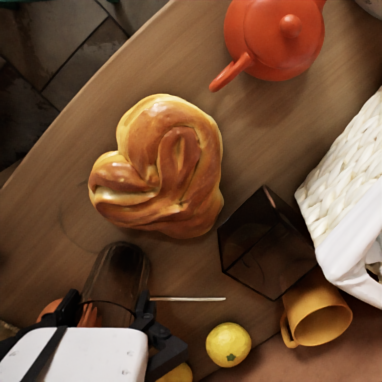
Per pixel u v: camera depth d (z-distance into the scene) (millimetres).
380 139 252
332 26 271
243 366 437
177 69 259
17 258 297
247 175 317
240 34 206
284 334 364
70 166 271
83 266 320
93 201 264
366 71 297
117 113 262
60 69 856
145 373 171
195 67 262
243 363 441
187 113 239
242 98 283
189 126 242
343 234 217
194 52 256
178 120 235
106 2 807
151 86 260
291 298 336
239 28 205
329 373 343
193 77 265
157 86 261
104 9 817
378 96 289
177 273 351
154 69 254
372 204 208
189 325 394
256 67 223
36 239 293
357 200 233
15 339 183
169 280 353
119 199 254
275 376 388
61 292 329
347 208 235
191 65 260
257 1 191
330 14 266
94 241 310
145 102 238
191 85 268
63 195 281
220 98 278
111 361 159
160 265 341
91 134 264
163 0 845
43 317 205
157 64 253
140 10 842
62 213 289
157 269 343
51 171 269
